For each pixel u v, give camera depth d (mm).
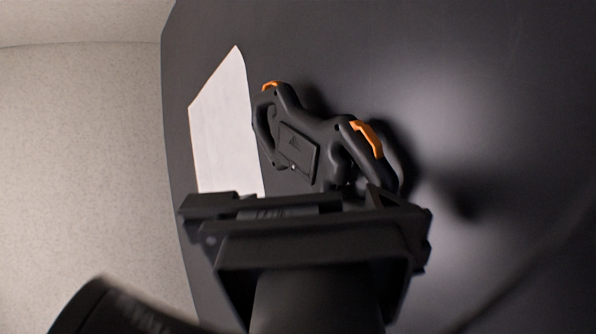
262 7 345
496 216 155
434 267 197
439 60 174
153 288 1049
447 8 160
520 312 137
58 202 819
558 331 111
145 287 1026
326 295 86
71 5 619
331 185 245
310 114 248
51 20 640
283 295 90
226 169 497
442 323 191
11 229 668
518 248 142
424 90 189
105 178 957
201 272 780
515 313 140
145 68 1074
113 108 984
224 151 495
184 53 664
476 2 141
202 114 574
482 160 160
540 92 122
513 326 140
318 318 78
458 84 166
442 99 178
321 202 126
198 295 890
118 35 929
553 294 119
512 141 142
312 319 78
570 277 110
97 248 911
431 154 192
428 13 172
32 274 705
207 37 519
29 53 715
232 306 115
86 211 895
